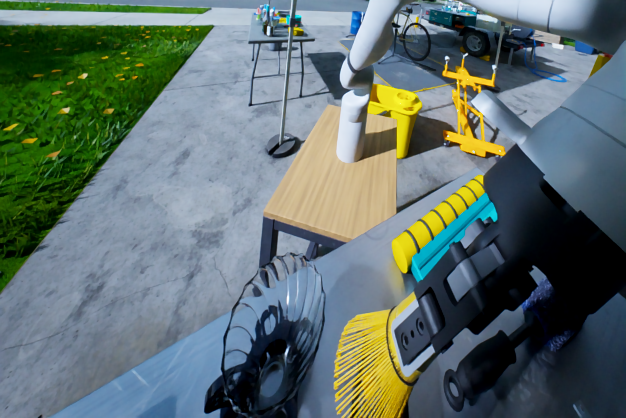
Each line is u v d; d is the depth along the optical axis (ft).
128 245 3.095
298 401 0.792
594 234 0.384
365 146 2.357
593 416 0.829
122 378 0.798
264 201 3.903
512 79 11.464
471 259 0.412
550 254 0.398
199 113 6.035
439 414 0.798
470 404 0.824
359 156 2.161
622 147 0.412
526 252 0.414
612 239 0.375
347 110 2.089
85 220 3.327
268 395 0.797
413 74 10.576
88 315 2.457
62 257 2.898
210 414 0.752
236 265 3.013
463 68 8.015
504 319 1.054
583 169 0.423
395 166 2.138
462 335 0.989
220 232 3.370
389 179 1.985
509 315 1.069
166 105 6.213
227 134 5.385
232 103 6.657
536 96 9.686
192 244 3.187
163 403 0.761
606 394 0.880
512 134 0.558
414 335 0.458
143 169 4.240
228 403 0.719
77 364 2.157
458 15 17.941
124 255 2.986
